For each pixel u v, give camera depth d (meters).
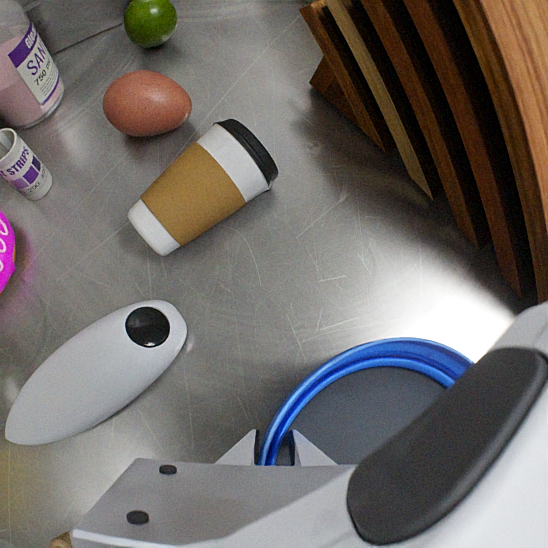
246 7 0.425
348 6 0.270
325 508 0.052
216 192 0.303
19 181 0.320
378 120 0.353
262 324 0.331
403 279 0.342
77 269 0.340
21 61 0.304
